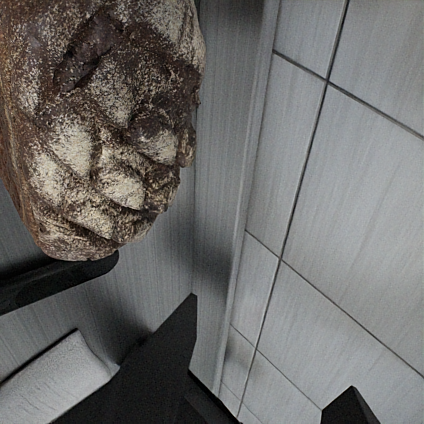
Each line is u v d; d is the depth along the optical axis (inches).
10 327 15.27
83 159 7.89
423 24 9.50
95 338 19.80
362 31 10.62
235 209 16.88
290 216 16.21
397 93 10.78
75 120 7.43
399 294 14.16
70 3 6.48
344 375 18.92
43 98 7.11
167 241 19.35
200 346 27.32
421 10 9.37
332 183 13.88
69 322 17.64
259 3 11.26
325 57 11.75
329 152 13.34
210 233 19.22
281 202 16.18
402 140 11.34
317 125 13.15
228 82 13.61
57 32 6.54
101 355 21.12
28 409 18.94
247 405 29.35
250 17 11.70
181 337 3.10
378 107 11.36
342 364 18.60
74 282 15.45
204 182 17.51
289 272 18.04
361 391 18.58
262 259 19.02
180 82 8.29
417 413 16.54
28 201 8.94
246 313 22.66
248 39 12.15
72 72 7.11
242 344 24.94
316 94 12.60
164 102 8.33
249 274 20.45
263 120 14.70
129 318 20.95
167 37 7.36
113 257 16.24
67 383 19.95
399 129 11.24
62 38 6.62
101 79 7.11
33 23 6.44
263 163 15.81
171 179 9.94
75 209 8.71
